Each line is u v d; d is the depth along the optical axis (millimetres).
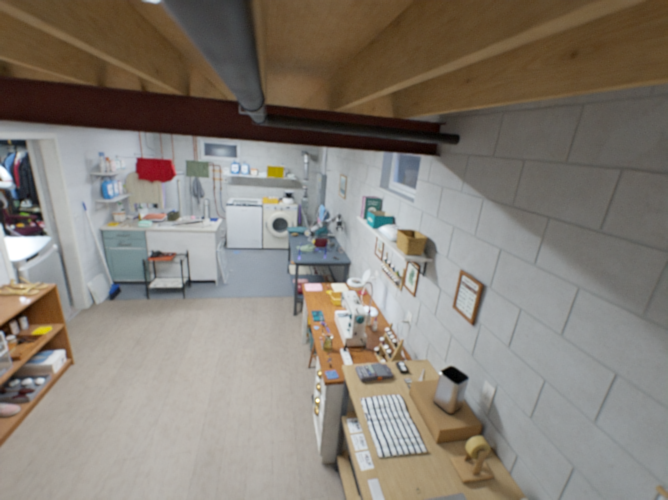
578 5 369
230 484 2120
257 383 3005
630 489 946
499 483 1358
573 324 1127
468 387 1705
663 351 871
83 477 2087
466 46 578
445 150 1952
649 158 908
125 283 4631
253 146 6626
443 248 1962
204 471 2187
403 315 2522
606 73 724
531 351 1303
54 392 2716
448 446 1509
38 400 2597
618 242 985
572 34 807
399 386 1862
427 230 2160
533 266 1298
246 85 421
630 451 947
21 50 1070
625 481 959
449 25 634
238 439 2437
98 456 2226
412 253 2094
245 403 2770
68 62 1322
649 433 900
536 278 1283
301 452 2378
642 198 924
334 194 5173
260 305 4396
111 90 1613
